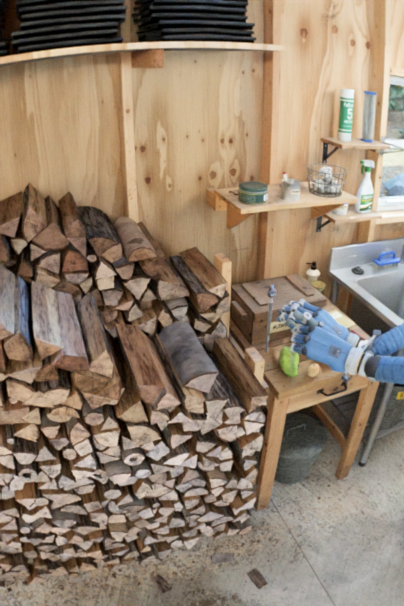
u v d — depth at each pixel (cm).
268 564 174.9
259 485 192.7
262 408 261.1
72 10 107.9
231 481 164.7
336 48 179.7
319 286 205.9
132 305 160.8
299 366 171.4
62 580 165.9
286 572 170.4
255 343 184.3
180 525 169.5
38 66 146.7
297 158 201.2
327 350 140.7
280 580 167.0
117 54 153.3
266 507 202.8
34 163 164.4
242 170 195.4
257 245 216.5
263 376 169.7
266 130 185.2
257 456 233.4
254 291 187.3
